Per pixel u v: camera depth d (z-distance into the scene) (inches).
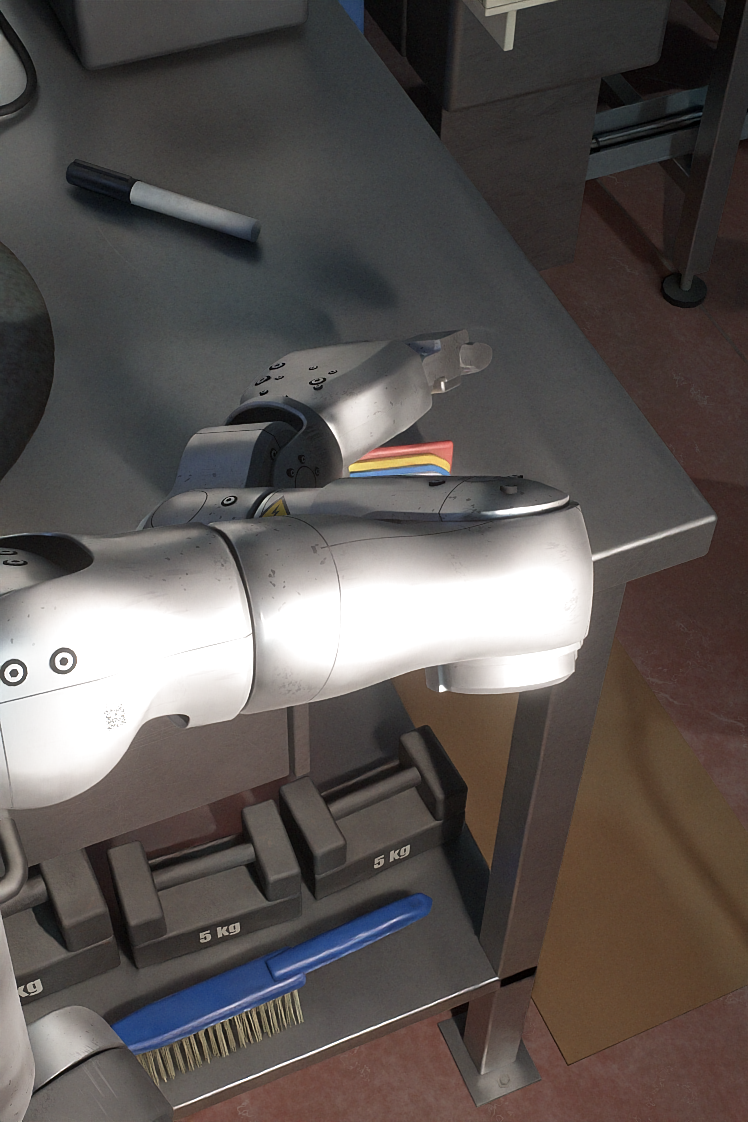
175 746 33.64
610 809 67.74
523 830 46.01
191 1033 50.00
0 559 19.85
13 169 41.21
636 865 66.08
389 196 40.85
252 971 50.91
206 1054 51.49
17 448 29.86
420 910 51.93
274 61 44.53
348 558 20.53
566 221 76.66
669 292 88.31
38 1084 31.57
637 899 65.09
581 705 41.45
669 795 68.24
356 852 54.51
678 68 102.83
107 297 38.18
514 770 45.13
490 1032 57.10
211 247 39.43
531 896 49.45
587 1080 60.42
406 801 55.82
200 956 53.81
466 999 53.71
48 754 18.76
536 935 52.01
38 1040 32.38
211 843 54.60
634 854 66.40
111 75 43.94
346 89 43.77
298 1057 51.67
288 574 20.15
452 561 21.16
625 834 66.99
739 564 76.66
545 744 42.27
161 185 40.93
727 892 65.39
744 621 74.47
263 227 39.96
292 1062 51.60
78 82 43.70
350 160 41.76
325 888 54.69
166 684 19.51
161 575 19.54
